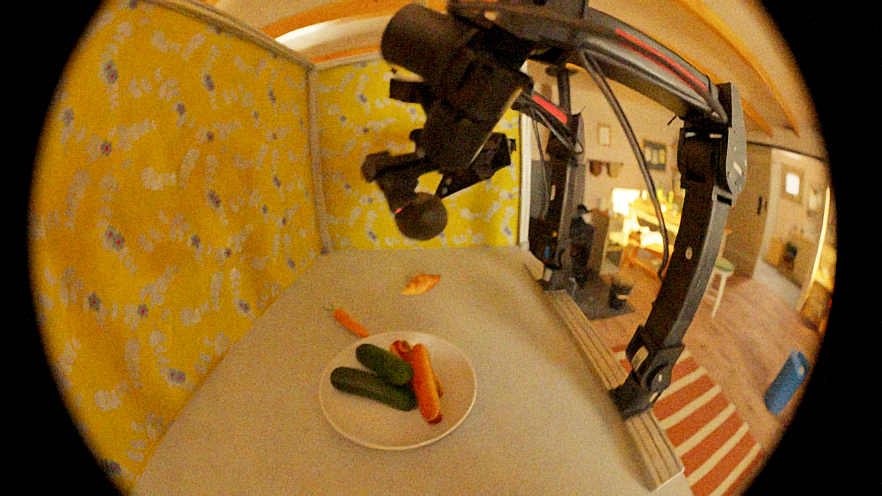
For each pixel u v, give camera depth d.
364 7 0.936
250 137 0.538
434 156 0.223
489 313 0.604
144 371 0.177
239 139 0.494
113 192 0.157
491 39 0.172
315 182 0.946
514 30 0.130
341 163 0.950
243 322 0.502
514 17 0.126
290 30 0.962
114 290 0.154
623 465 0.176
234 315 0.473
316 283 0.776
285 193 0.744
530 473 0.217
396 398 0.330
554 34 0.130
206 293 0.390
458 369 0.407
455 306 0.643
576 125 0.502
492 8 0.101
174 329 0.280
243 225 0.537
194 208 0.365
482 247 1.033
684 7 0.380
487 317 0.589
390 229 1.032
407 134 0.913
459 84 0.166
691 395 0.716
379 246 1.056
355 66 0.824
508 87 0.157
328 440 0.278
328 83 0.845
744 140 0.097
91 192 0.108
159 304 0.255
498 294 0.685
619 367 0.344
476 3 0.114
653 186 0.163
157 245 0.265
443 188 0.325
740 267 1.670
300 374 0.407
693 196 0.172
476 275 0.803
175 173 0.303
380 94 0.863
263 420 0.285
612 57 0.119
